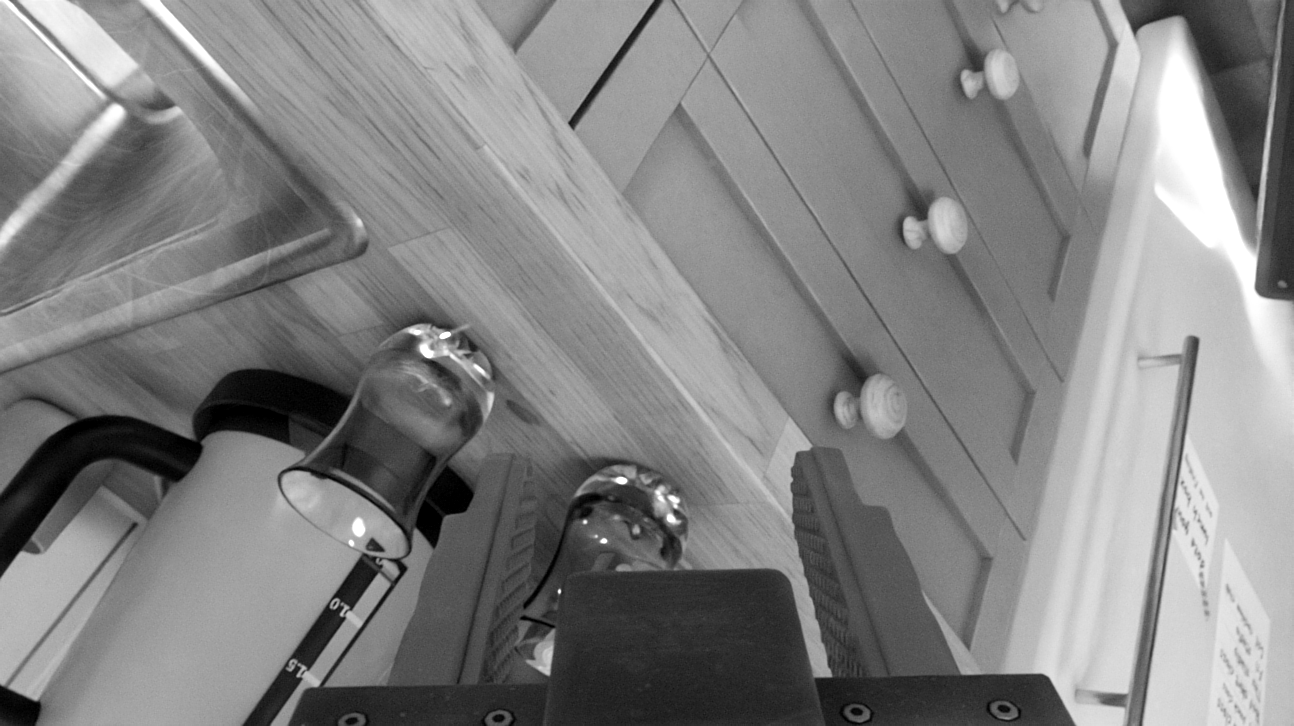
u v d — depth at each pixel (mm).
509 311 438
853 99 653
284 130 407
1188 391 837
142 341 607
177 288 534
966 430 694
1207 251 1075
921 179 689
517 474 250
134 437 544
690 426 448
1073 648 727
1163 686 843
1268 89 1192
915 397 650
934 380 670
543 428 499
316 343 526
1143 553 845
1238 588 1016
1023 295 784
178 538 527
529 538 254
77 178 721
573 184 399
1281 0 963
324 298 490
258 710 500
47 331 646
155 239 522
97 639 506
